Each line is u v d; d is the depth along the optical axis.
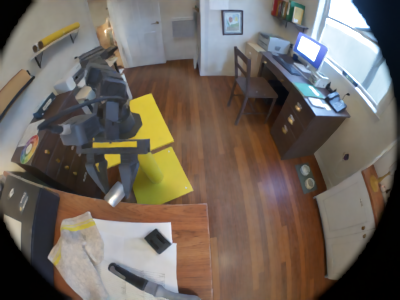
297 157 1.398
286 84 1.164
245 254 0.870
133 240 0.298
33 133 0.590
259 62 1.722
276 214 1.057
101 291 0.164
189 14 2.184
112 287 0.194
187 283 0.226
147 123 0.745
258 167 1.377
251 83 1.521
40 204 0.245
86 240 0.262
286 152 1.266
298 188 1.179
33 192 0.247
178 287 0.218
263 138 1.598
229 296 0.625
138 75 2.639
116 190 0.234
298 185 1.199
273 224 1.003
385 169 0.358
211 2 1.446
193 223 0.332
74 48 1.146
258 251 0.869
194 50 2.851
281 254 0.805
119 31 2.185
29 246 0.133
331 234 0.665
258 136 1.619
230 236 0.990
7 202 0.187
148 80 2.475
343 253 0.427
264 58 1.491
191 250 0.286
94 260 0.223
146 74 2.634
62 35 0.769
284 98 1.841
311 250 0.740
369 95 0.570
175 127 1.746
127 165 0.214
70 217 0.313
